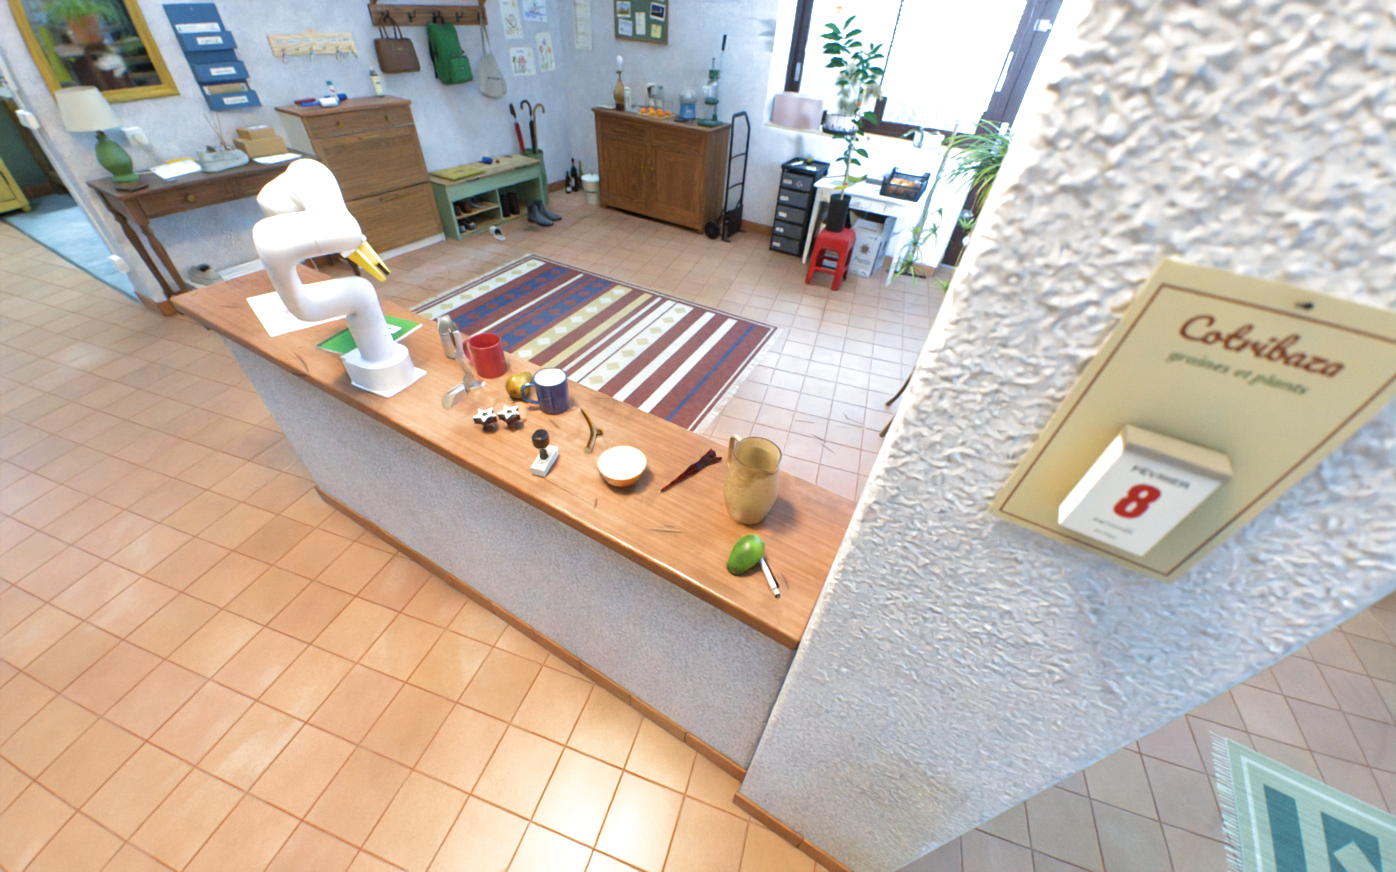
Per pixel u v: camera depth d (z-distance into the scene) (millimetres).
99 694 1622
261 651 1760
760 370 3270
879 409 3032
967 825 913
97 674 1667
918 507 572
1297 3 263
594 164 5682
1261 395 361
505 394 1336
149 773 1476
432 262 4151
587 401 1336
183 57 2930
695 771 1569
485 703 1677
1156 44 299
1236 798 1601
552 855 1400
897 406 3066
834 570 715
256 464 2398
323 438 1767
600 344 3379
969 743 773
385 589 1961
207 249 3352
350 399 1295
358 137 3617
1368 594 399
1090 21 308
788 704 1002
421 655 1782
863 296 4190
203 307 1561
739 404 2984
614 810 1484
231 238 3438
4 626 1754
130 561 1982
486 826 1438
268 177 3170
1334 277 314
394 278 3897
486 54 4404
